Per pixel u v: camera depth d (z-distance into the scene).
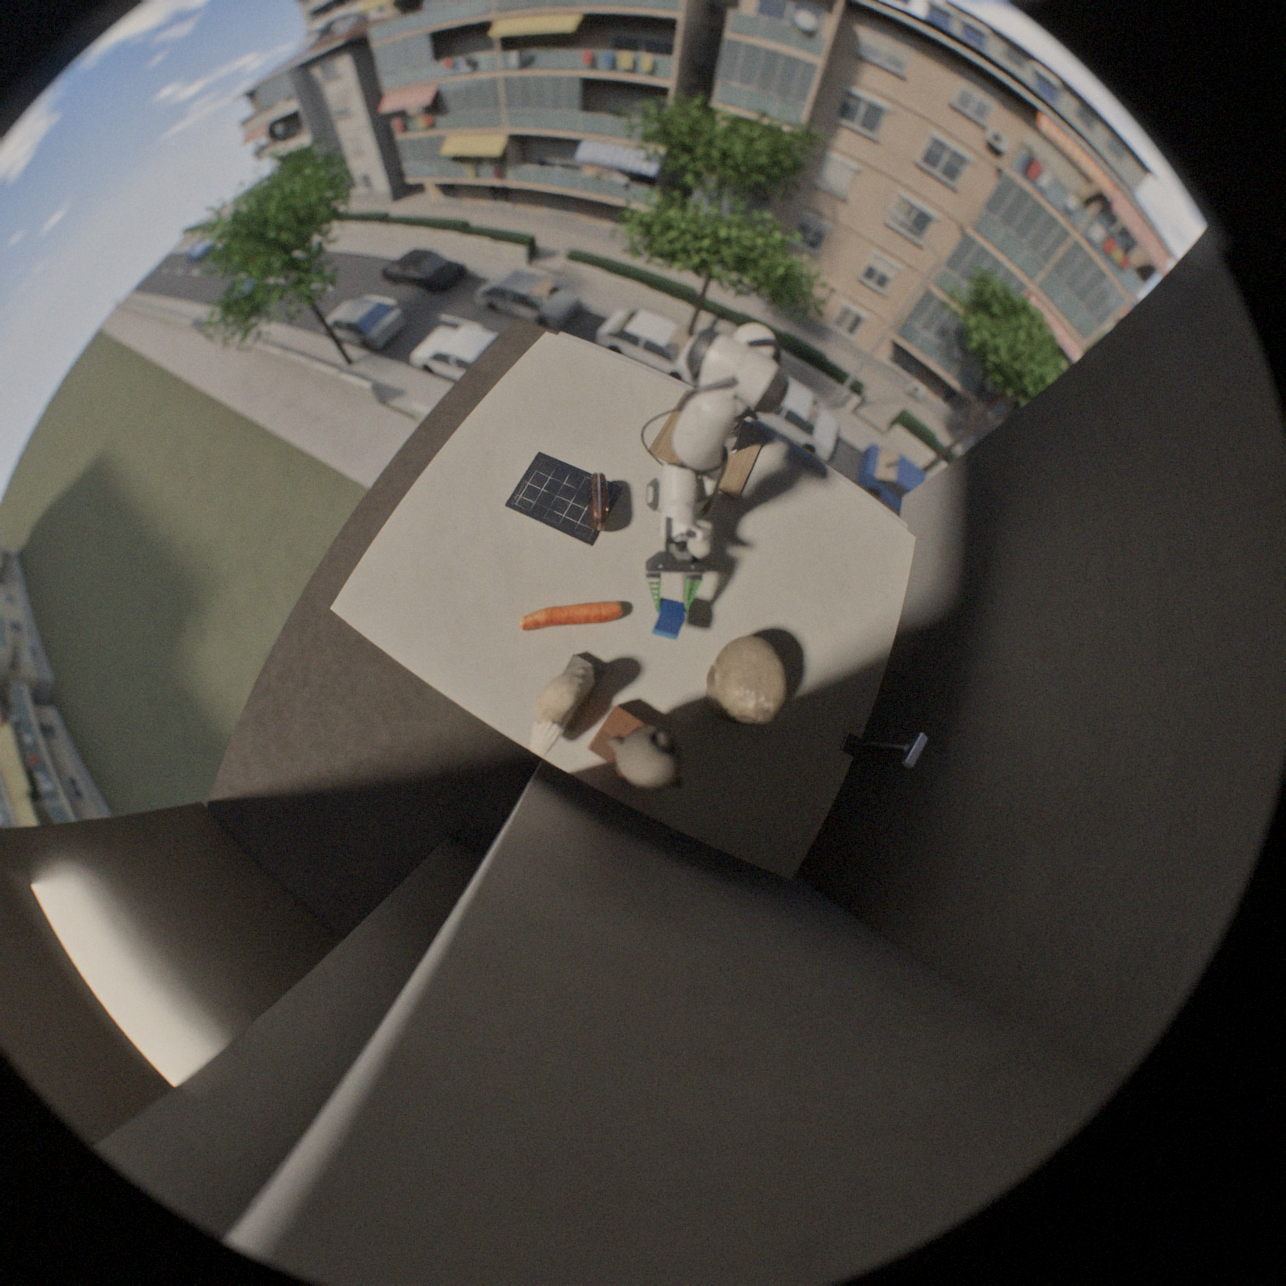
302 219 5.287
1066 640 0.624
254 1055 0.235
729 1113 0.136
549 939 0.362
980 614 1.084
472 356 11.826
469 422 1.292
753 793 1.010
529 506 1.210
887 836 1.045
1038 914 0.328
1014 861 0.498
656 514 1.208
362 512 1.986
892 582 1.162
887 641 1.113
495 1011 0.215
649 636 1.120
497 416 1.297
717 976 0.391
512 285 13.091
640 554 1.177
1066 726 0.529
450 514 1.207
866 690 1.076
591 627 1.126
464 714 1.746
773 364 0.642
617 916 0.492
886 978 0.453
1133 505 0.395
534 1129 0.105
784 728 1.054
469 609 1.137
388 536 1.191
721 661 0.934
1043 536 0.820
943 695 1.135
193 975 0.624
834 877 1.166
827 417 12.498
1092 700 0.463
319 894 1.491
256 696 1.739
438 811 1.635
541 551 1.178
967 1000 0.315
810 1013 0.316
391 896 0.970
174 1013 0.409
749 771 1.026
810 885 1.260
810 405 12.009
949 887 0.660
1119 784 0.281
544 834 0.706
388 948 0.742
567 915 0.437
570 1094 0.145
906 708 1.323
